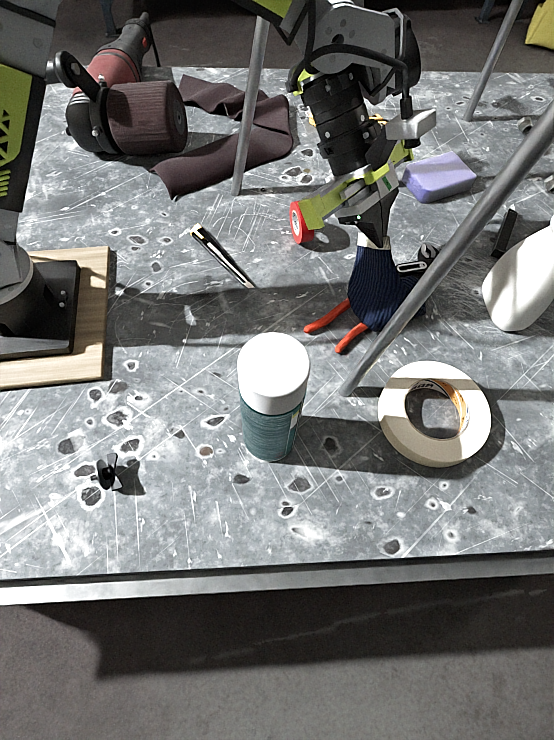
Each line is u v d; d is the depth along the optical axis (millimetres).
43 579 462
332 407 548
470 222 328
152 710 1033
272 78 879
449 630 1137
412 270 637
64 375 541
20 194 412
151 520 476
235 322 601
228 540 470
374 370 576
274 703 1050
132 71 775
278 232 683
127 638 1098
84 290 603
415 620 1145
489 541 482
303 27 379
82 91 698
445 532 484
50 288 578
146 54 2325
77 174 725
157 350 576
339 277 647
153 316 600
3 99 342
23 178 401
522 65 2437
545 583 1200
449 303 633
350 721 1040
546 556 505
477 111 857
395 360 584
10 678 1050
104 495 487
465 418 532
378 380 569
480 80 777
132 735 1010
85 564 453
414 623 1141
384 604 1159
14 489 485
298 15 370
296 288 634
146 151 712
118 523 473
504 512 497
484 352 596
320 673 1082
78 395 541
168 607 1134
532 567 499
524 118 816
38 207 686
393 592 1173
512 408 559
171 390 550
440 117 842
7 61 327
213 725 1025
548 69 2430
